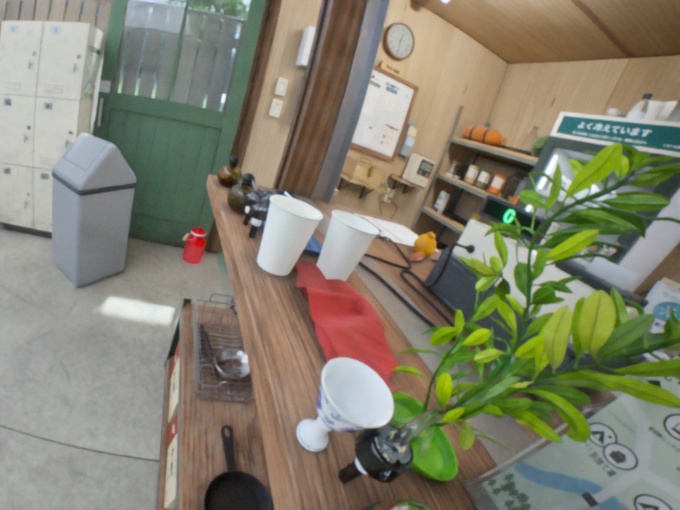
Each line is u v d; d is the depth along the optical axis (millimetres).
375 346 290
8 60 1466
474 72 1519
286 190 962
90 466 802
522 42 1111
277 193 762
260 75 1721
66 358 1201
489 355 145
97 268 1683
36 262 1784
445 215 1930
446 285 451
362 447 146
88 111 1804
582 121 719
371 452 138
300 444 197
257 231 594
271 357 288
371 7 683
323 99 811
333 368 196
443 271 437
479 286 152
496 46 1323
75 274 1598
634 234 524
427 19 1411
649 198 64
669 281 526
